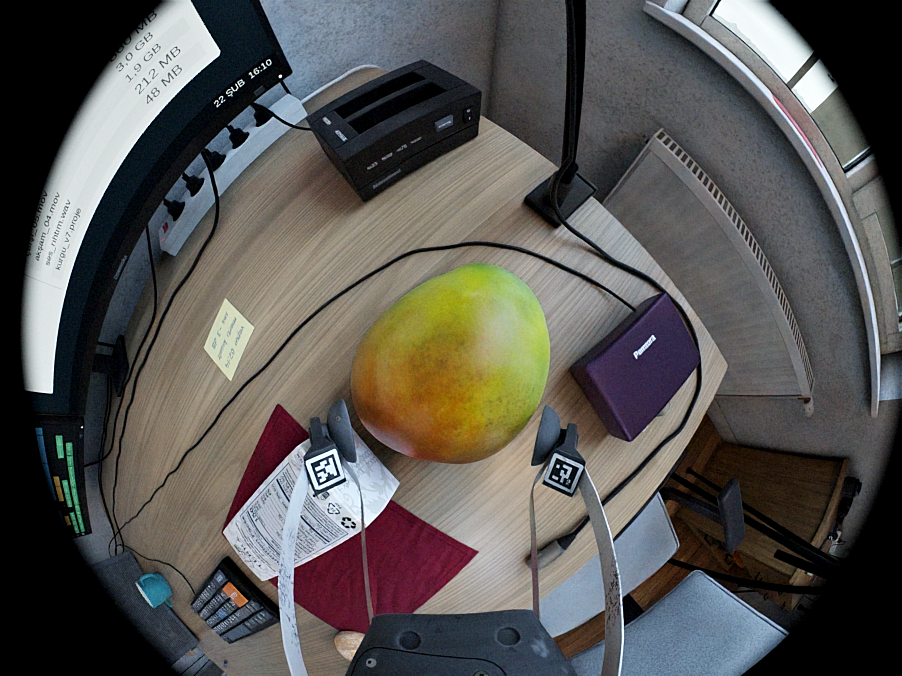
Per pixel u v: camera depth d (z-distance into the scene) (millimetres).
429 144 261
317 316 263
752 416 662
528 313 169
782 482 430
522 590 220
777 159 200
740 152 273
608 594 57
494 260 275
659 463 244
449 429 142
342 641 174
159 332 254
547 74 495
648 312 226
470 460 162
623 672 187
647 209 535
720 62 151
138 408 232
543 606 421
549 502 239
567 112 162
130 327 253
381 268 268
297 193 287
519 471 244
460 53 472
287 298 266
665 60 252
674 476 636
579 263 277
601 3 221
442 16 334
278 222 280
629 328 224
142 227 138
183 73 67
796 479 367
